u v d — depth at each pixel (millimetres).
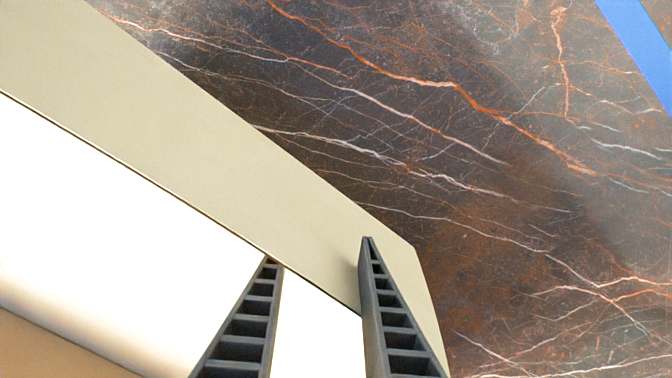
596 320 390
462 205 380
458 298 386
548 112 377
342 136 374
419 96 373
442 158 377
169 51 366
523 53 373
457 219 381
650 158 382
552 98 376
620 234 386
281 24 366
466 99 374
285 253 155
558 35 373
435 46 371
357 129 374
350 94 372
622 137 380
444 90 373
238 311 132
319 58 369
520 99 376
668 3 373
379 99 373
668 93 378
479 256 384
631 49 375
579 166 381
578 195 382
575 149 380
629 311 390
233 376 113
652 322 392
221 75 368
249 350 121
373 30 369
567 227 384
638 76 377
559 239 384
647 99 378
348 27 368
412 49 370
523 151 379
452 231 382
